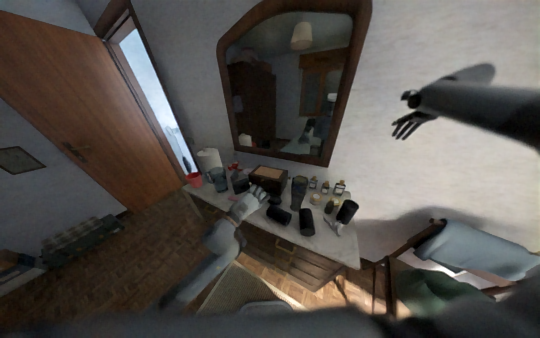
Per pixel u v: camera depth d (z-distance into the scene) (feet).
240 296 3.026
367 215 2.667
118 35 3.417
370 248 3.166
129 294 3.035
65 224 3.967
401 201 2.157
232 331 0.258
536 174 1.251
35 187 3.340
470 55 1.083
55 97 3.088
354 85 1.630
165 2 2.128
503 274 1.454
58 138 3.269
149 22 2.510
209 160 2.694
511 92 0.528
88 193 4.303
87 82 3.495
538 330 0.224
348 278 3.289
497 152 1.314
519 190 1.377
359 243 3.257
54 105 3.102
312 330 0.254
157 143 5.649
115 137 4.329
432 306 1.460
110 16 2.865
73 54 3.172
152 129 5.412
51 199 3.623
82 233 3.956
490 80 0.723
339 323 0.263
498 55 1.013
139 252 4.001
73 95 3.332
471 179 1.546
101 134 4.000
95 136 3.889
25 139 3.060
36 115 2.909
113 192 4.592
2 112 2.735
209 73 2.554
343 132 2.024
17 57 2.555
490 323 0.264
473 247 1.565
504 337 0.239
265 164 3.290
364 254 3.404
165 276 3.411
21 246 3.318
